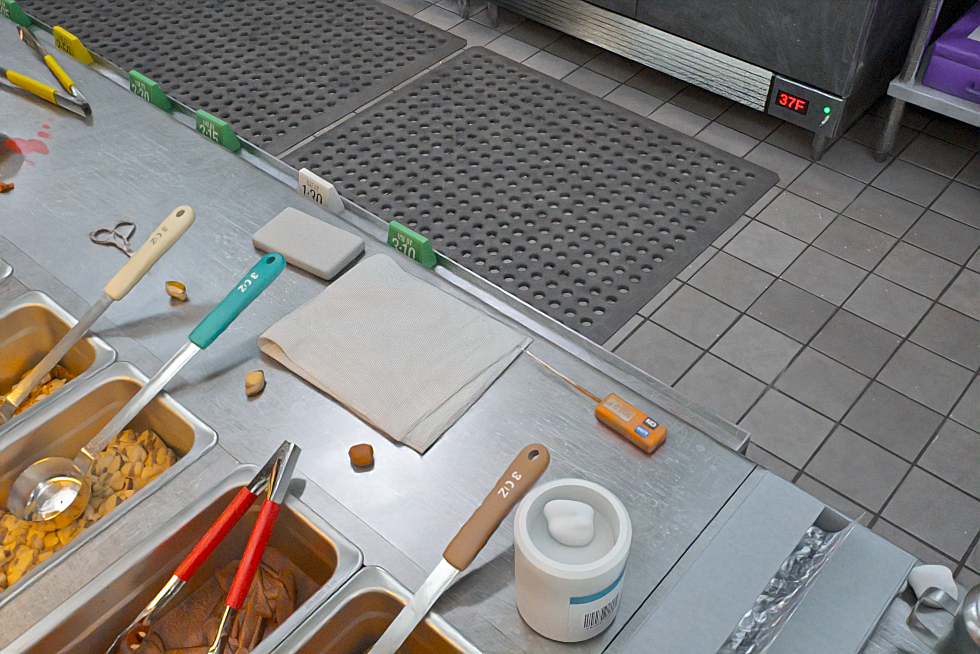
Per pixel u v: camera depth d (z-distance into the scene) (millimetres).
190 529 847
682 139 2677
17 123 1283
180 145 1244
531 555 696
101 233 1121
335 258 1062
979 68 2314
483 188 2533
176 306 1034
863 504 1844
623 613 777
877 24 2328
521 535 707
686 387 2055
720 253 2359
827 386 2053
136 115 1294
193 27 3153
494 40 3101
